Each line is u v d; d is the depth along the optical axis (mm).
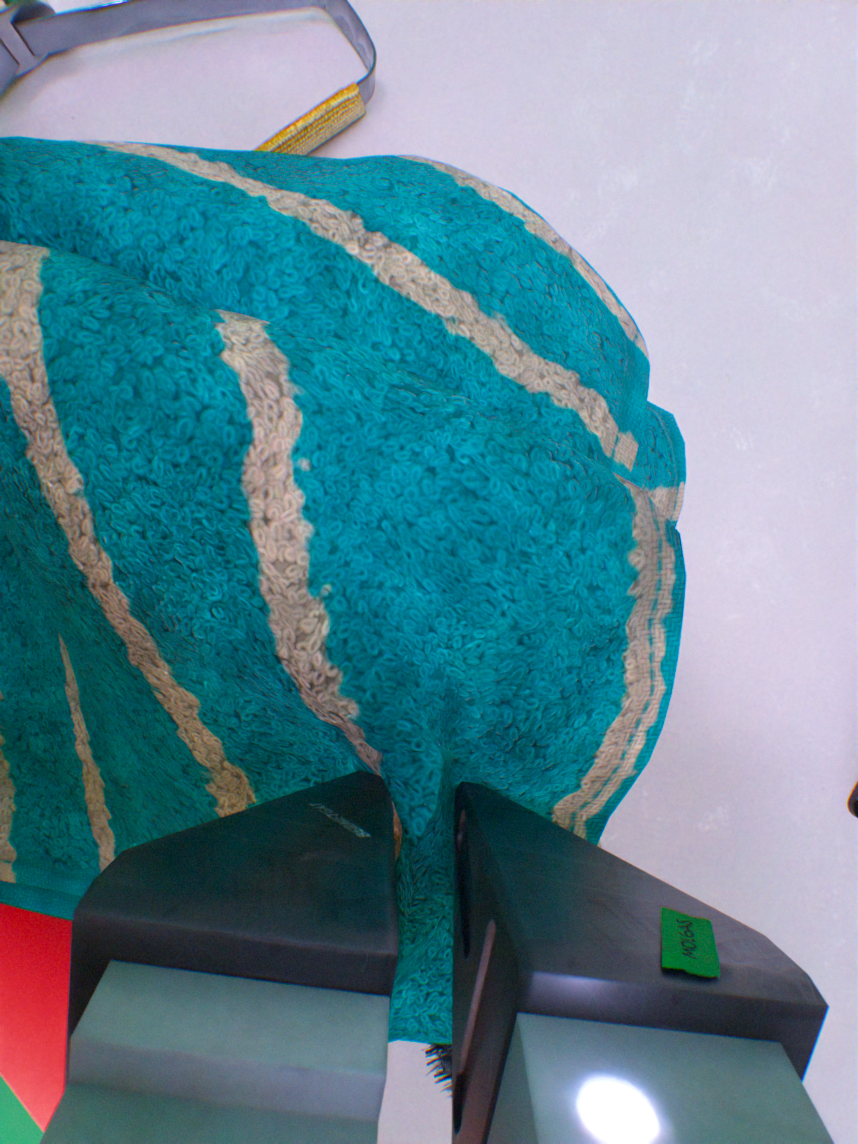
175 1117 56
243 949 64
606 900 82
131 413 101
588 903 80
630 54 200
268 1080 58
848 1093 214
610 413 131
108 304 103
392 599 107
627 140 200
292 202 120
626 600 115
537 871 88
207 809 137
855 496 207
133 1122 55
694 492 205
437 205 128
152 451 102
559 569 109
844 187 204
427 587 107
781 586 207
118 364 101
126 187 115
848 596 208
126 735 141
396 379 107
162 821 155
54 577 119
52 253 108
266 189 122
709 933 76
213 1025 60
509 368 121
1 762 184
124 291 105
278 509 102
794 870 210
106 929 64
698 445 204
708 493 205
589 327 134
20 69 189
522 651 112
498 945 77
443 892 119
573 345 130
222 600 104
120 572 109
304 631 103
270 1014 62
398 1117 207
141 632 116
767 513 206
